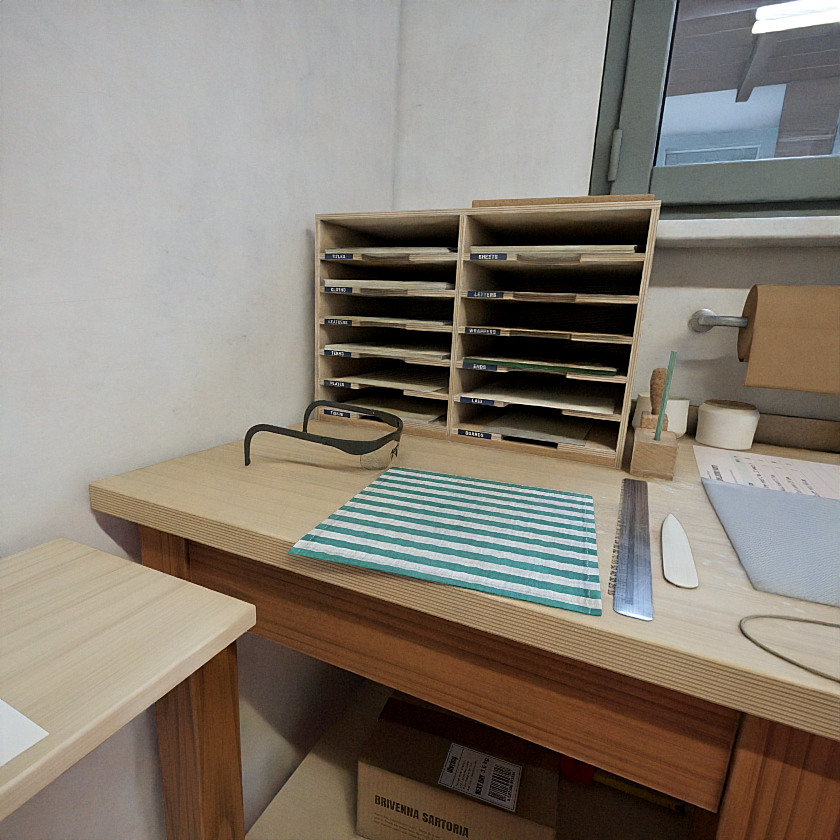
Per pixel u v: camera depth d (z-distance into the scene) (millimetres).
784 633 310
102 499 495
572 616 316
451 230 791
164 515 460
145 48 514
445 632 398
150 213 544
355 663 445
